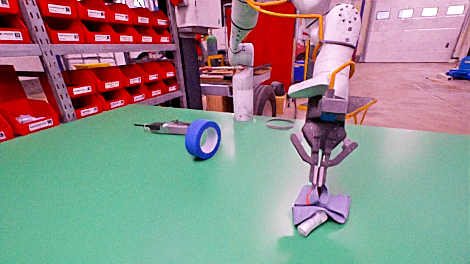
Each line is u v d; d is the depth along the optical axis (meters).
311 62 4.759
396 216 0.410
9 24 0.923
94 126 0.962
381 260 0.328
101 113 1.161
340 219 0.400
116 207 0.458
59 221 0.426
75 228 0.407
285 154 0.657
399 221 0.398
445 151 0.643
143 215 0.434
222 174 0.565
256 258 0.338
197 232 0.389
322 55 0.428
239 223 0.406
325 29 0.439
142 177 0.563
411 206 0.433
